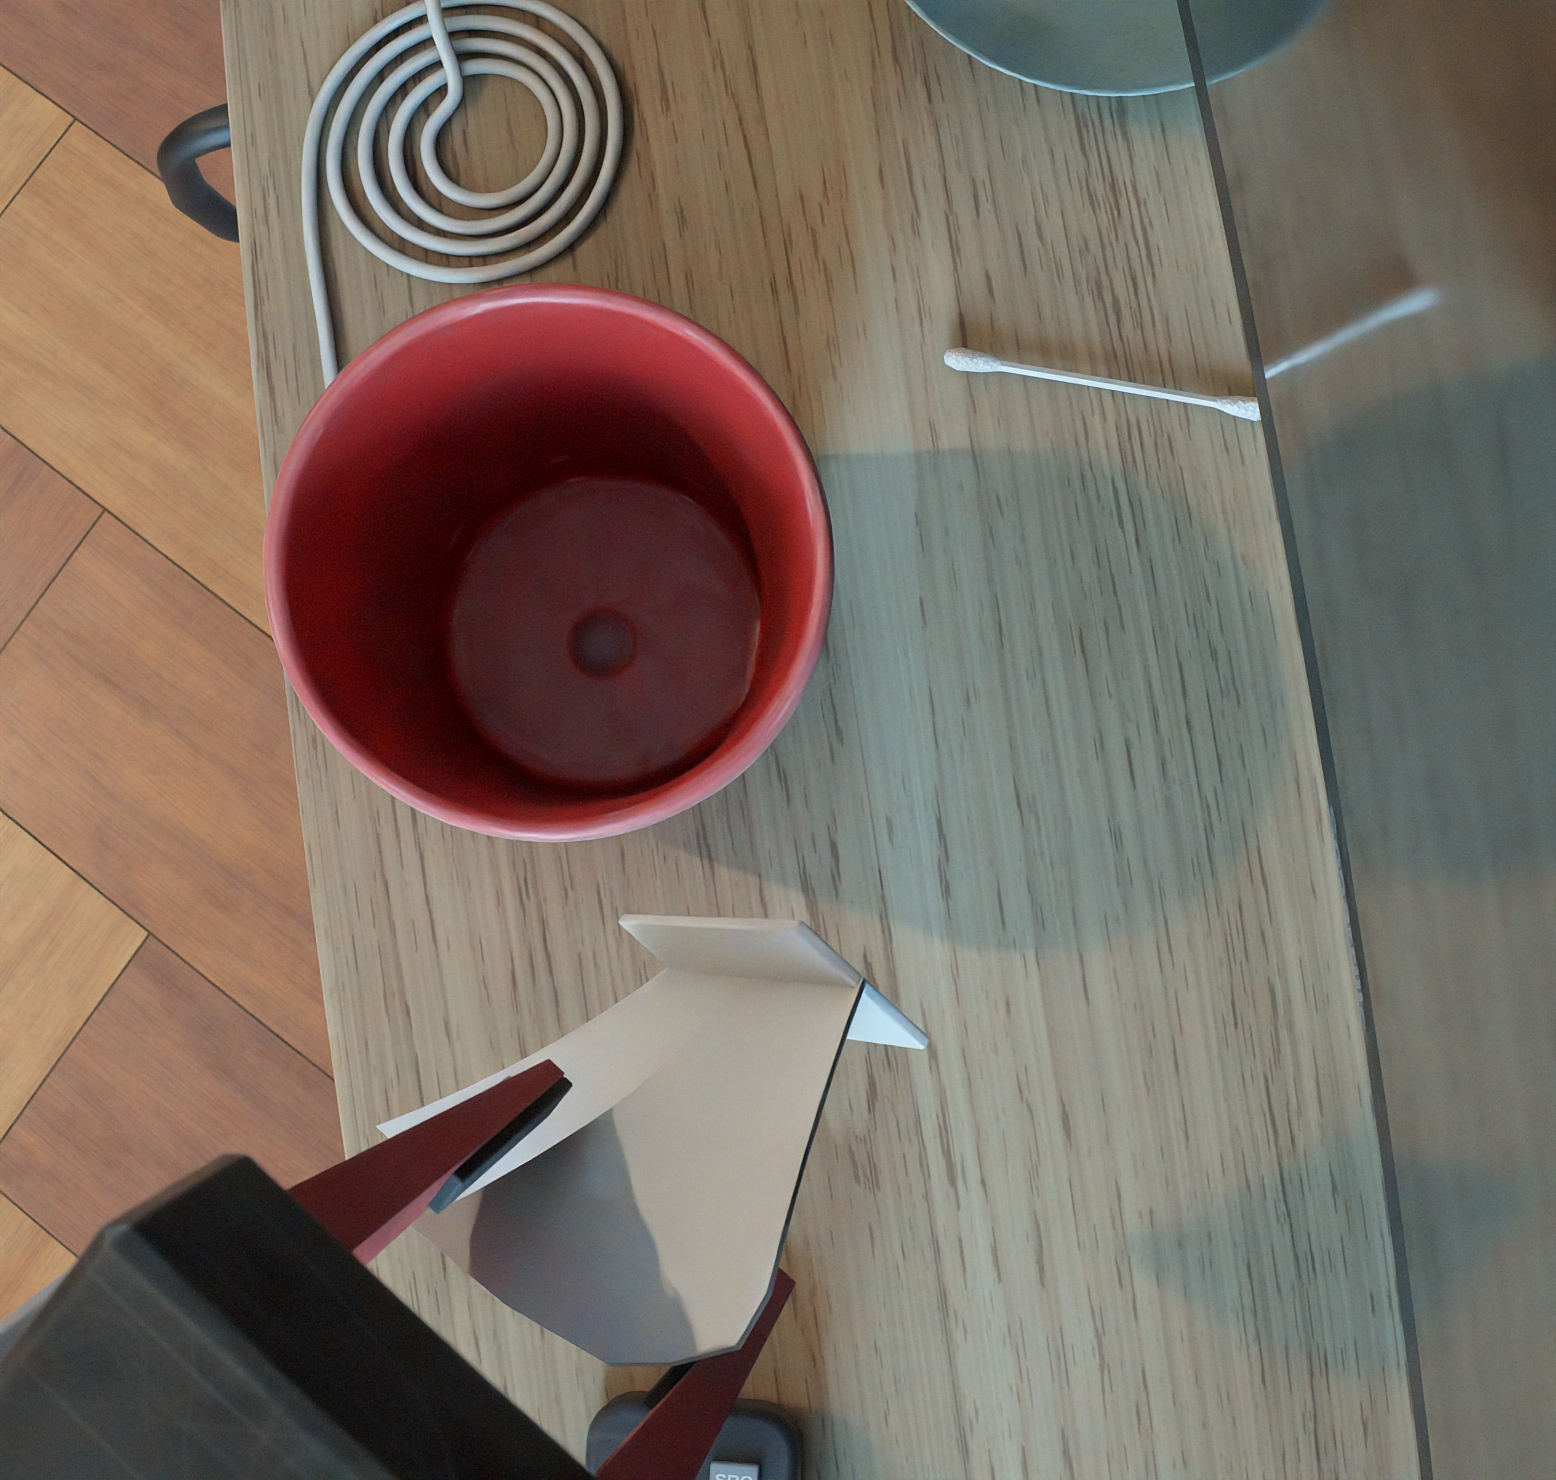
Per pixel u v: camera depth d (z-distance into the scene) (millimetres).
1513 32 285
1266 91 445
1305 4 398
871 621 581
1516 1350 387
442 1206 356
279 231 600
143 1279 184
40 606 1129
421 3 601
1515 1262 382
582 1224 367
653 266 593
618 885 576
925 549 582
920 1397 559
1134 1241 561
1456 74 315
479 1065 573
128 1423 186
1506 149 298
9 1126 1101
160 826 1114
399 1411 190
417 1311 567
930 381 586
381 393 503
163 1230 188
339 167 598
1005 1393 558
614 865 577
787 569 524
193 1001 1104
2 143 1158
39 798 1119
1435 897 411
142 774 1117
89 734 1121
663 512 578
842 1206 565
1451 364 346
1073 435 583
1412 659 403
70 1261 1093
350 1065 575
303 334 596
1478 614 354
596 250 595
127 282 1145
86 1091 1101
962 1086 567
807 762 577
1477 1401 422
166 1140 1097
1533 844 341
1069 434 583
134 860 1113
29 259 1150
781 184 594
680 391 519
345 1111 574
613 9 602
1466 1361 428
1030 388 585
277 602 490
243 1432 184
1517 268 304
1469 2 301
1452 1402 445
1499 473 330
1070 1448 556
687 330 491
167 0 1162
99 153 1154
